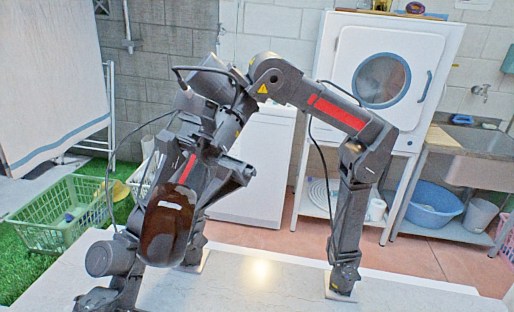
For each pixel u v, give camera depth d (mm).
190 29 2098
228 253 817
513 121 2046
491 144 2071
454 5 1815
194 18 2061
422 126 1580
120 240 540
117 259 505
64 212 1959
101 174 2467
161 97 2361
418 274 1791
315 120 1648
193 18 2062
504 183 1754
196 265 757
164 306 662
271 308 680
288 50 2069
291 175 2515
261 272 769
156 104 2395
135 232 575
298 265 800
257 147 1740
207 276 743
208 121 420
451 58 1416
